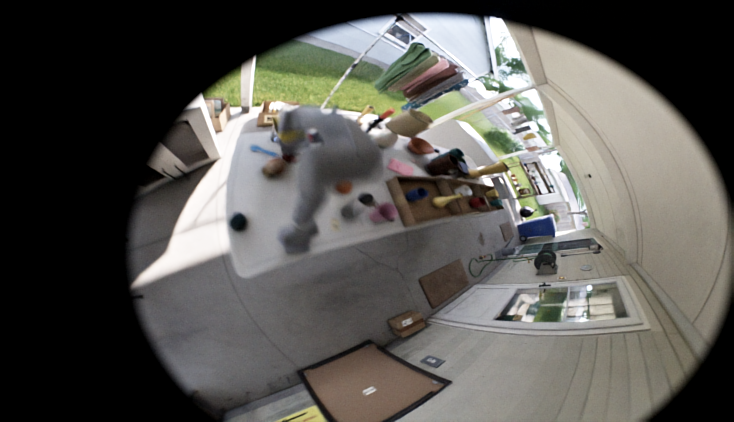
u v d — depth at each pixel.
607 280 1.111
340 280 1.210
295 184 0.428
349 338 1.127
